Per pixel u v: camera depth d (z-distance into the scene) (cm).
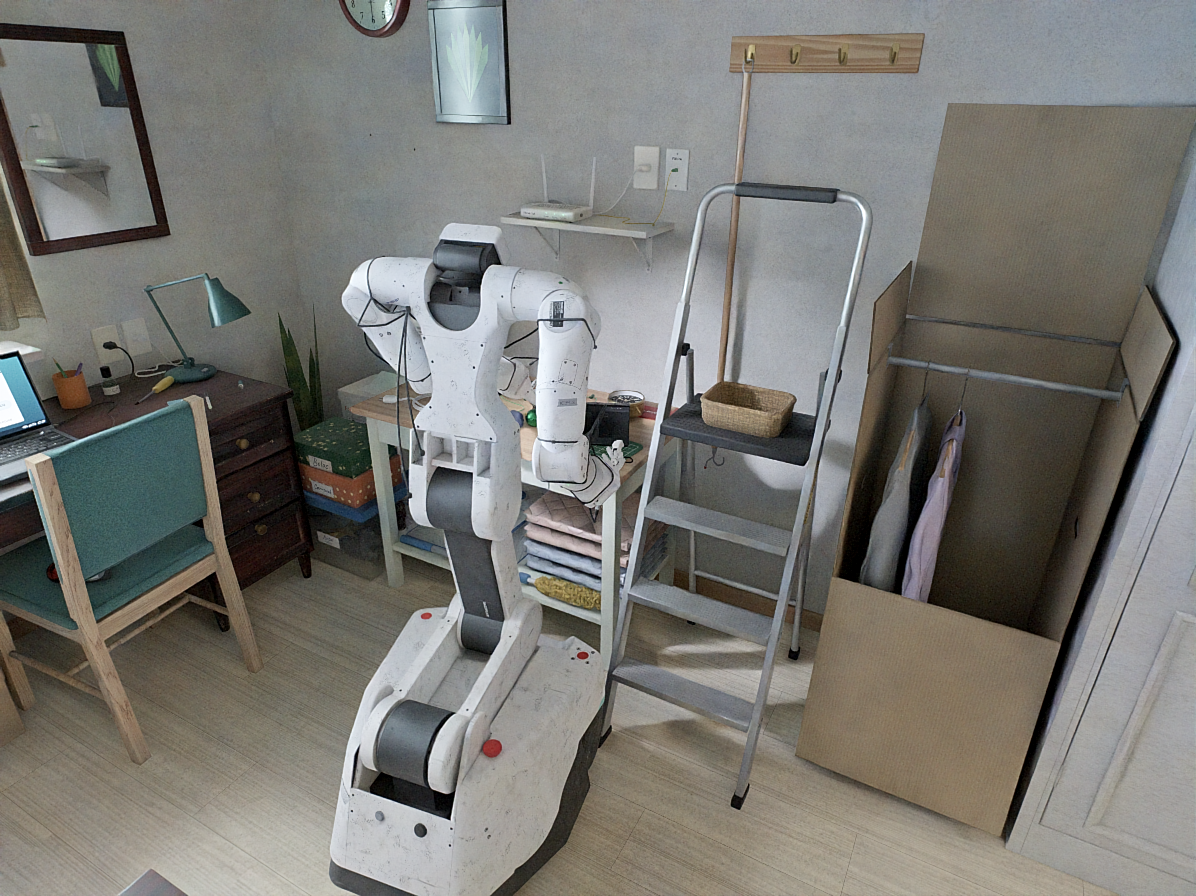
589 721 185.1
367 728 156.0
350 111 267.8
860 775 191.9
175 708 219.7
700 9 199.4
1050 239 179.9
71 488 170.0
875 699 185.6
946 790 182.2
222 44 263.6
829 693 191.1
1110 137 167.7
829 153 197.6
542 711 170.4
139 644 244.5
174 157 257.6
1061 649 174.8
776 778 200.4
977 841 184.4
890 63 178.5
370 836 160.1
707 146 212.1
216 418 225.0
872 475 212.5
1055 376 189.7
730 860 178.9
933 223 190.6
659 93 212.9
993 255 186.8
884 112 187.9
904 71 181.2
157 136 251.1
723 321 224.7
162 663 236.6
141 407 231.5
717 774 201.3
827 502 236.3
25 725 213.1
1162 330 143.3
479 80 236.3
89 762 201.8
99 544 180.5
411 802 162.7
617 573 221.3
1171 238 166.9
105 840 181.2
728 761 205.3
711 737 212.8
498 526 156.9
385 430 244.1
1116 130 166.8
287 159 291.2
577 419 134.8
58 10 218.8
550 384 133.3
